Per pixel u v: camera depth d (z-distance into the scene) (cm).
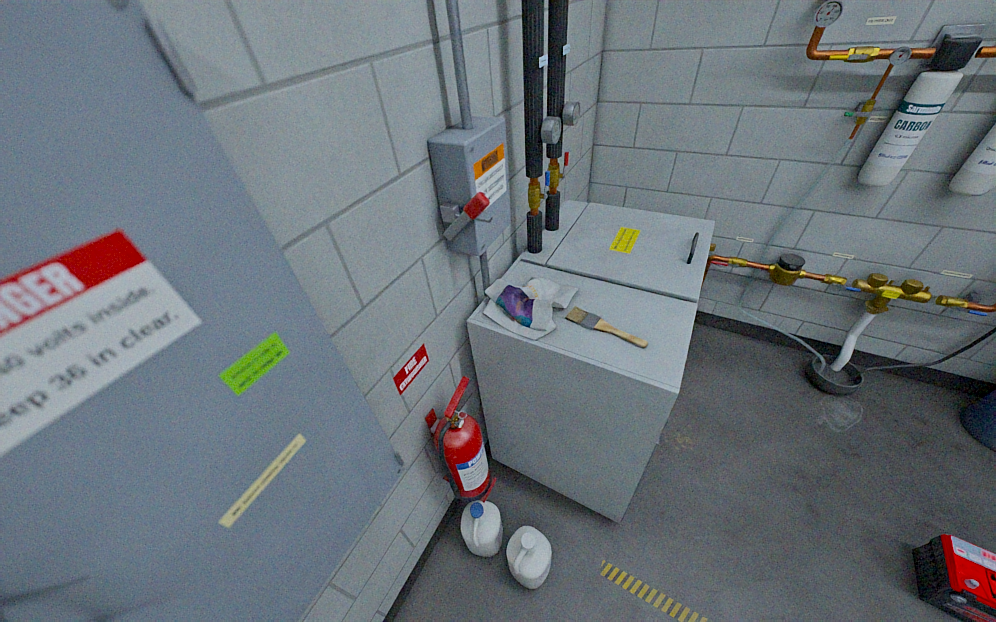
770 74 137.6
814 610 121.5
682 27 141.7
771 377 188.4
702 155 165.0
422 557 137.7
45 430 29.5
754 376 189.8
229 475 44.9
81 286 29.0
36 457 29.5
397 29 63.3
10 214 25.1
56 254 27.4
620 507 130.5
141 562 38.7
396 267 79.9
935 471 148.8
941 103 114.7
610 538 142.3
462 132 78.4
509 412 127.4
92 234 28.8
